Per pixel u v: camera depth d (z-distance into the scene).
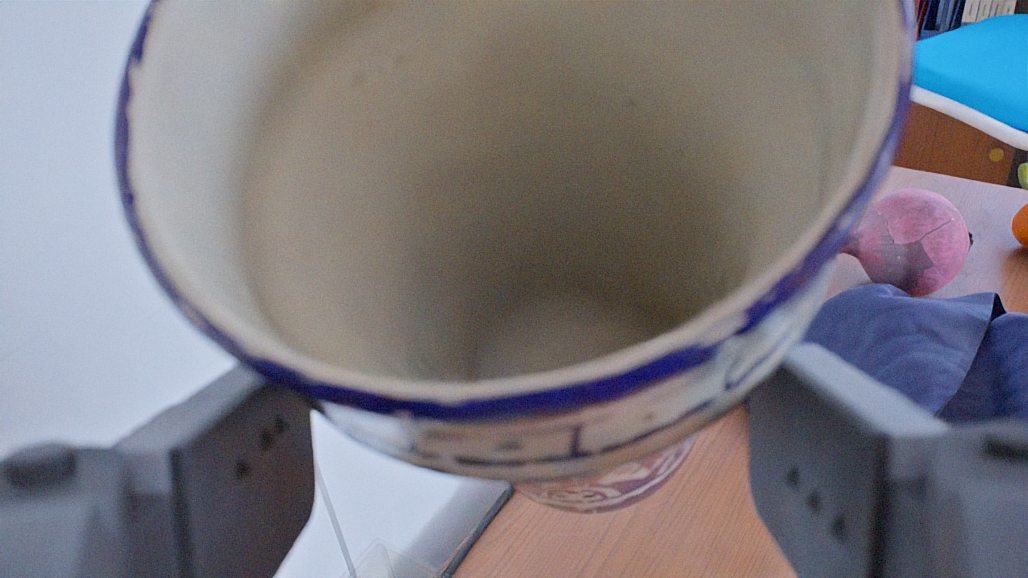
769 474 0.096
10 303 0.217
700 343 0.062
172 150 0.086
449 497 0.450
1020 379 0.427
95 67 0.219
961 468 0.055
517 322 0.184
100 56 0.220
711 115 0.115
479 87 0.128
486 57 0.124
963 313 0.474
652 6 0.114
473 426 0.065
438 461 0.084
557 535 0.419
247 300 0.086
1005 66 1.129
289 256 0.106
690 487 0.437
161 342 0.262
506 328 0.183
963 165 1.643
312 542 0.357
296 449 0.098
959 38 1.212
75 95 0.217
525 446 0.076
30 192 0.213
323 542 0.364
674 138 0.126
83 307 0.235
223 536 0.074
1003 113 1.078
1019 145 1.057
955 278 0.569
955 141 1.627
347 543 0.380
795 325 0.083
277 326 0.095
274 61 0.105
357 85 0.118
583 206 0.155
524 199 0.152
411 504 0.419
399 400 0.063
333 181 0.117
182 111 0.090
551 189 0.151
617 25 0.118
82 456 0.062
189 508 0.068
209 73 0.095
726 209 0.120
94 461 0.061
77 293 0.233
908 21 0.071
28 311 0.221
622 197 0.148
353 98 0.118
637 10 0.115
